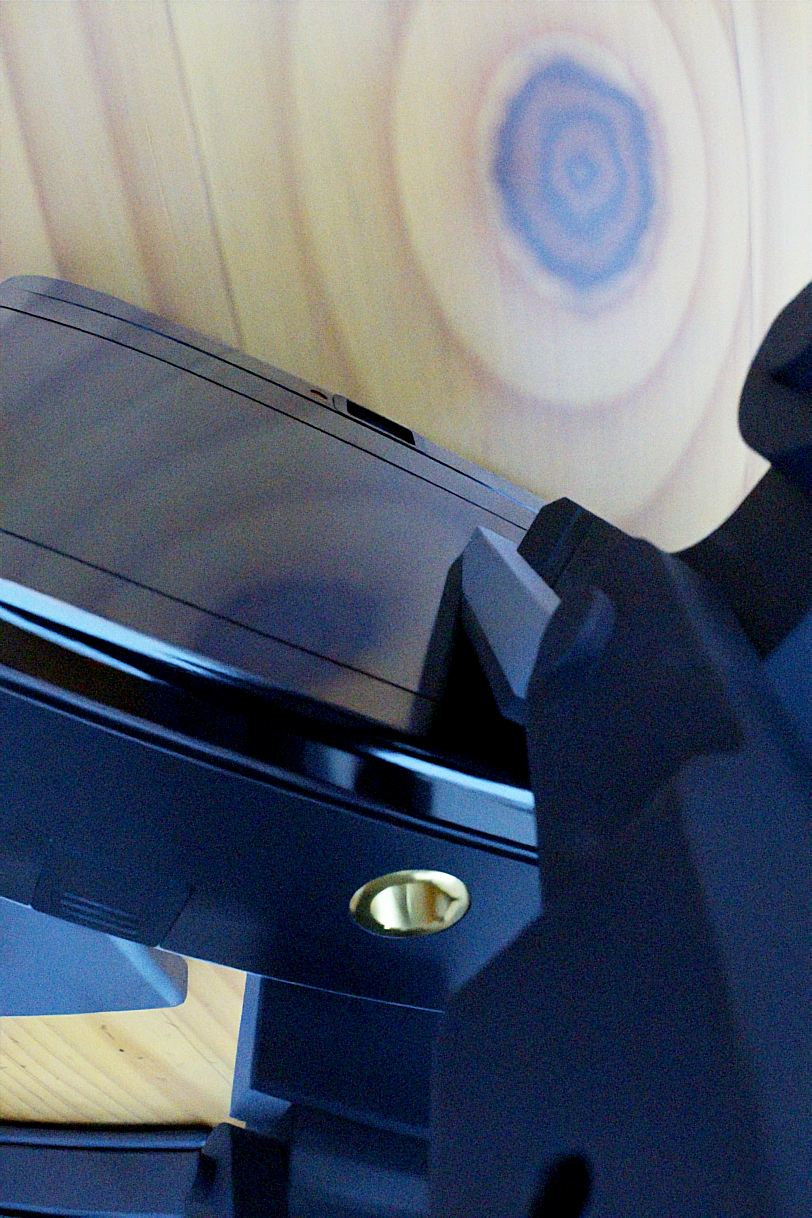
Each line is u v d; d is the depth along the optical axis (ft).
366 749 0.175
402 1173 0.195
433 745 0.181
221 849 0.189
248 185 0.274
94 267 0.284
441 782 0.183
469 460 0.352
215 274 0.295
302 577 0.204
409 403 0.340
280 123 0.260
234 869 0.194
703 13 0.237
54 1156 0.775
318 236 0.291
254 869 0.195
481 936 0.223
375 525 0.249
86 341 0.245
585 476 0.371
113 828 0.182
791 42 0.243
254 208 0.280
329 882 0.200
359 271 0.302
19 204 0.261
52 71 0.228
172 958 0.530
